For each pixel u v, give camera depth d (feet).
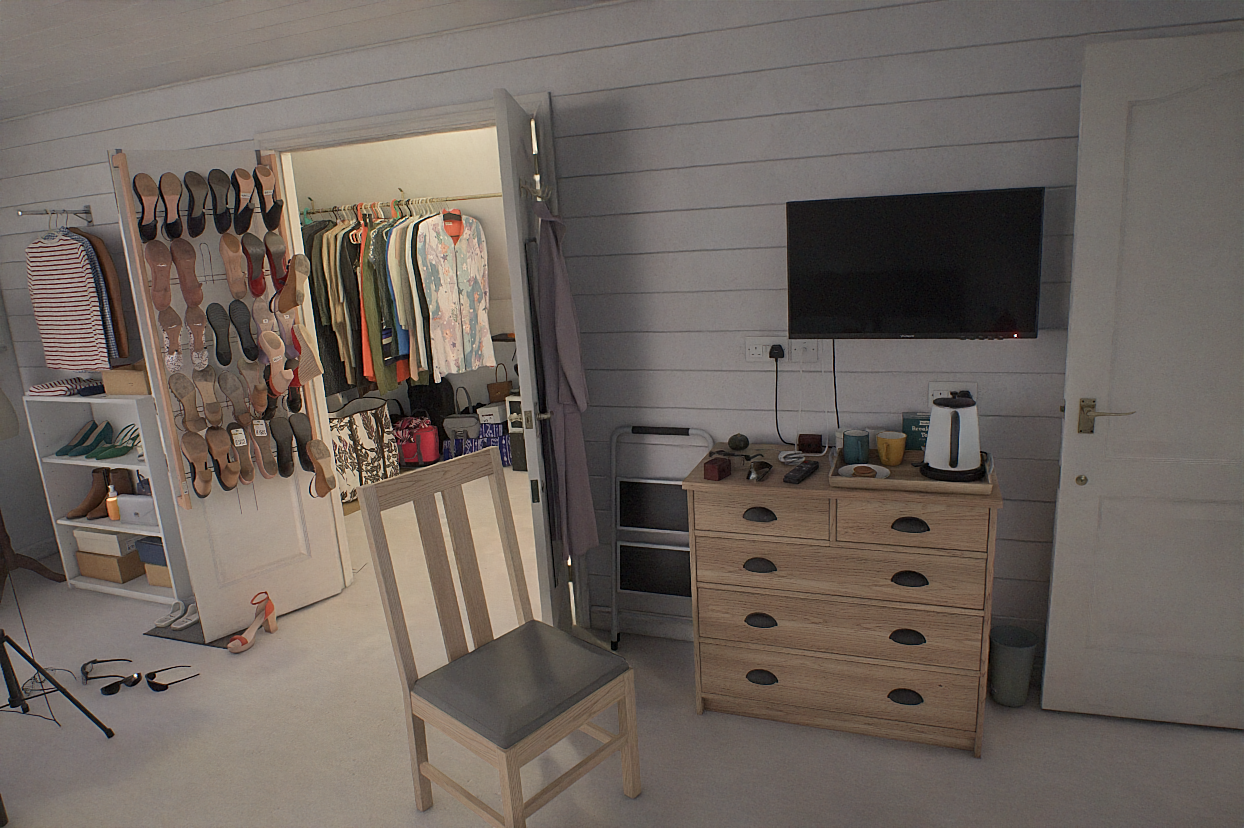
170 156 9.500
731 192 8.499
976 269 7.407
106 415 12.755
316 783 7.670
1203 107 6.389
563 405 8.687
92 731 8.675
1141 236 6.769
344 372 16.558
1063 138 7.291
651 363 9.299
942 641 7.295
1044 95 7.252
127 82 10.508
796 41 7.905
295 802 7.411
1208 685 7.449
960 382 8.117
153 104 11.055
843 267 7.834
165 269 9.196
